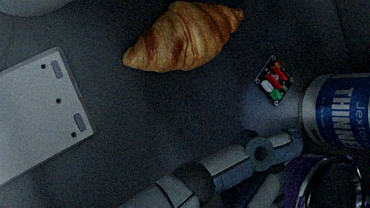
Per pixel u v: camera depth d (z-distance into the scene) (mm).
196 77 491
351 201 483
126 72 451
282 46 551
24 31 400
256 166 231
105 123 441
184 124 485
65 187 422
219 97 506
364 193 492
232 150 230
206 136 498
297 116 564
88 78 432
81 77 428
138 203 207
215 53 462
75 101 413
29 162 394
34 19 405
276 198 264
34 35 405
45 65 400
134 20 455
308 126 555
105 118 441
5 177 383
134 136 457
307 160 473
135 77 456
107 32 441
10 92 384
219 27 463
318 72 582
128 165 454
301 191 446
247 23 524
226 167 224
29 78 392
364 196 492
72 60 424
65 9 419
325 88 537
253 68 529
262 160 232
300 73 566
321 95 537
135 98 457
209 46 451
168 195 209
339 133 518
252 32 528
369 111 473
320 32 584
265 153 233
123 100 450
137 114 458
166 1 472
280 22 549
